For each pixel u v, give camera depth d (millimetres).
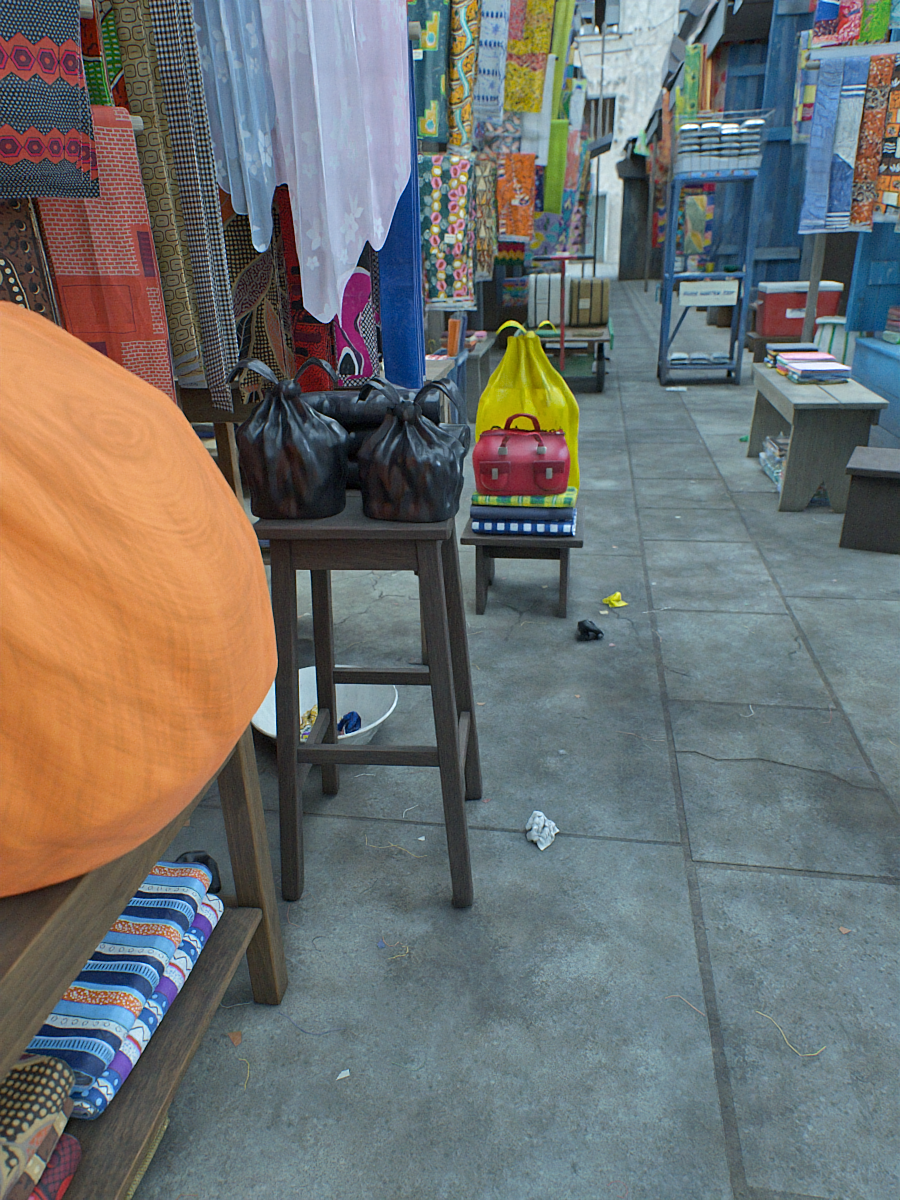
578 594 2730
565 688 2165
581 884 1510
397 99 1479
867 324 4462
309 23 1362
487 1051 1208
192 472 707
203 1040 1240
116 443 626
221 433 2395
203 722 711
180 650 654
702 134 5734
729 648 2346
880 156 3941
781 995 1283
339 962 1364
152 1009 1011
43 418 589
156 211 1411
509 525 2478
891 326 4252
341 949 1389
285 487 1229
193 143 1347
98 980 994
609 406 5684
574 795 1751
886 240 4296
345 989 1315
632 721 2009
